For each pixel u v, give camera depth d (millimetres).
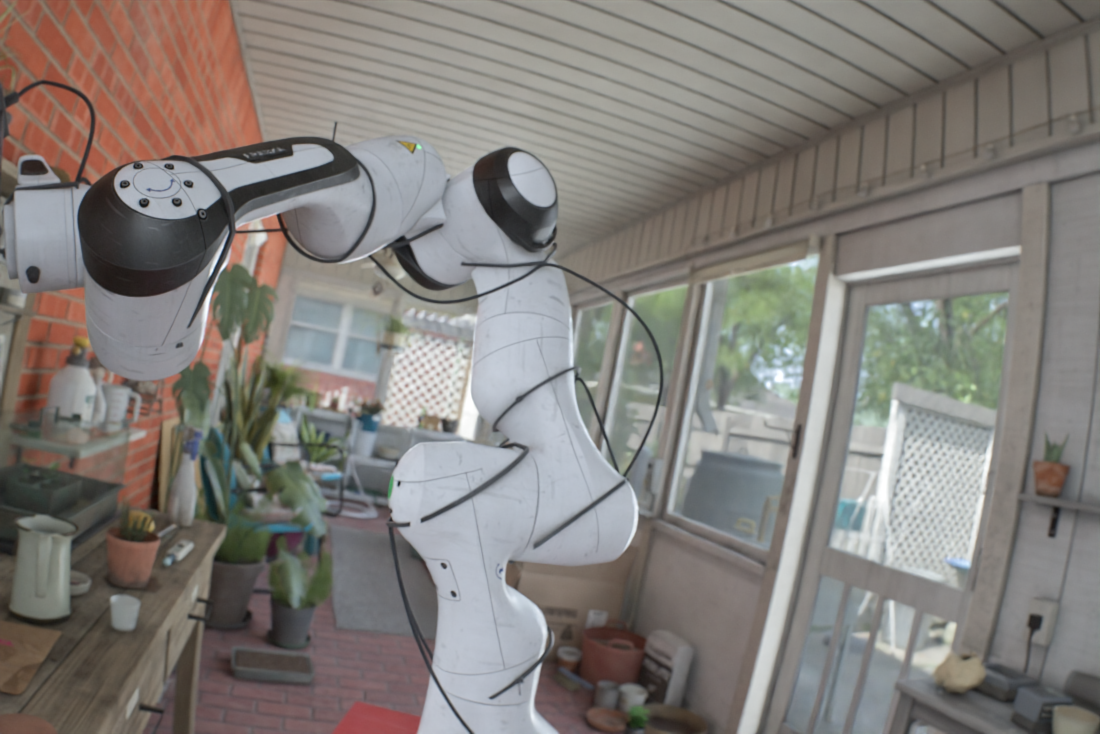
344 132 3821
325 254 620
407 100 3228
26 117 1157
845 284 2675
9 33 986
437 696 634
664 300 4268
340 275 7287
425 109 3310
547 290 744
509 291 735
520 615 634
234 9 2445
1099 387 1477
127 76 1640
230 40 2604
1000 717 1203
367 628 3346
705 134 3010
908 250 2265
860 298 2601
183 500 1369
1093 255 1541
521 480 634
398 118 3482
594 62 2557
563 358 720
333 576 4125
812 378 2637
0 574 826
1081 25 1513
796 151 2916
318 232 586
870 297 2545
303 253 629
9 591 783
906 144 2246
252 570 2924
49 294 1503
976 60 1880
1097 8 1426
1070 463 1523
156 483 3122
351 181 558
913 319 2324
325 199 537
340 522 5790
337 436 7316
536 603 3400
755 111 2674
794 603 2592
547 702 2877
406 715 828
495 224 704
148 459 2899
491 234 714
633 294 4648
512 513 621
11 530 959
